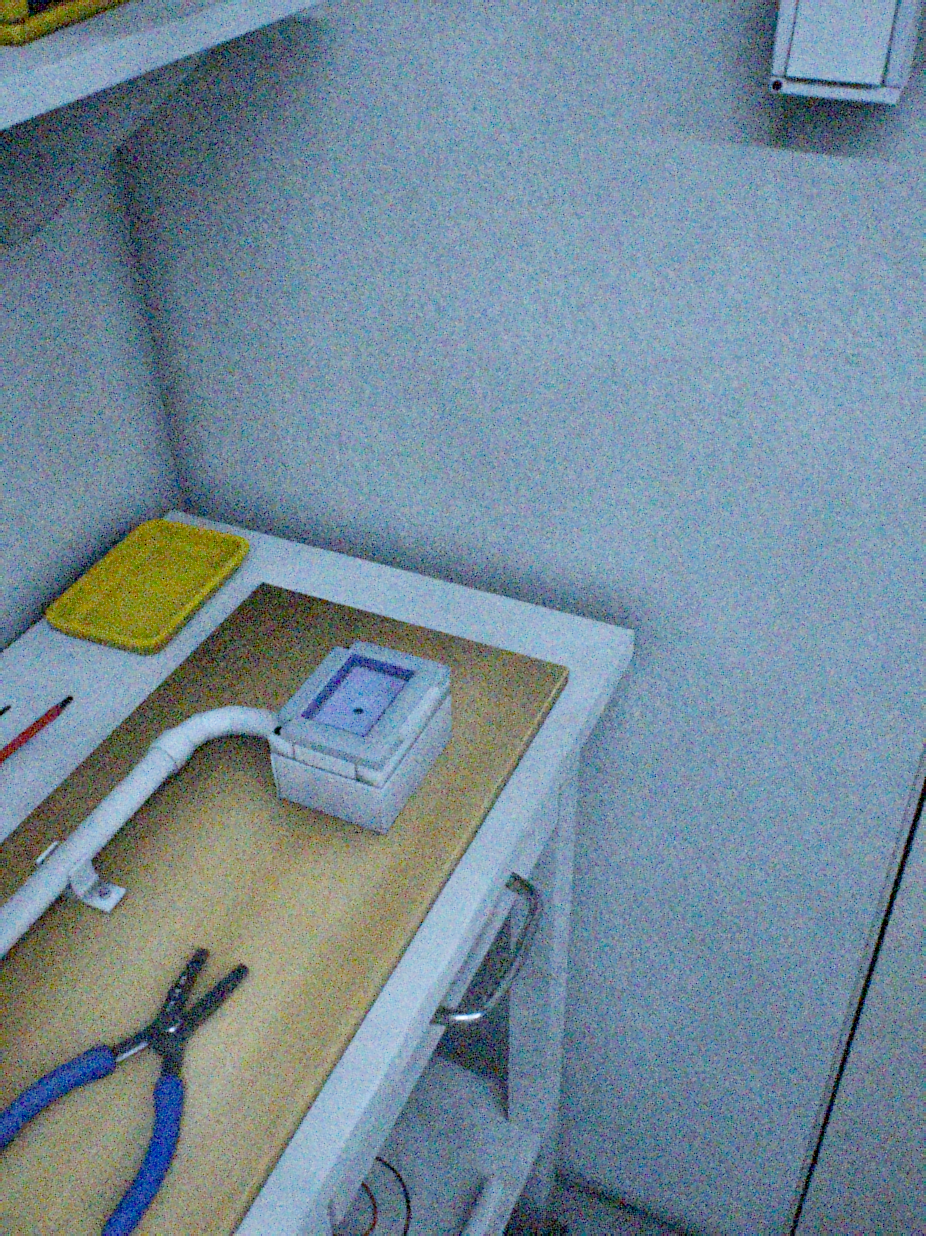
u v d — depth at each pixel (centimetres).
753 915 112.8
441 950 73.0
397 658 82.0
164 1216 59.1
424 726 79.8
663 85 75.0
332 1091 65.9
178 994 68.2
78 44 60.9
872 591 88.5
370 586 102.4
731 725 101.2
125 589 101.9
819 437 83.6
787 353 81.2
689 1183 142.9
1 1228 58.8
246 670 91.6
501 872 78.5
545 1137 132.7
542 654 94.9
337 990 69.2
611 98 76.7
